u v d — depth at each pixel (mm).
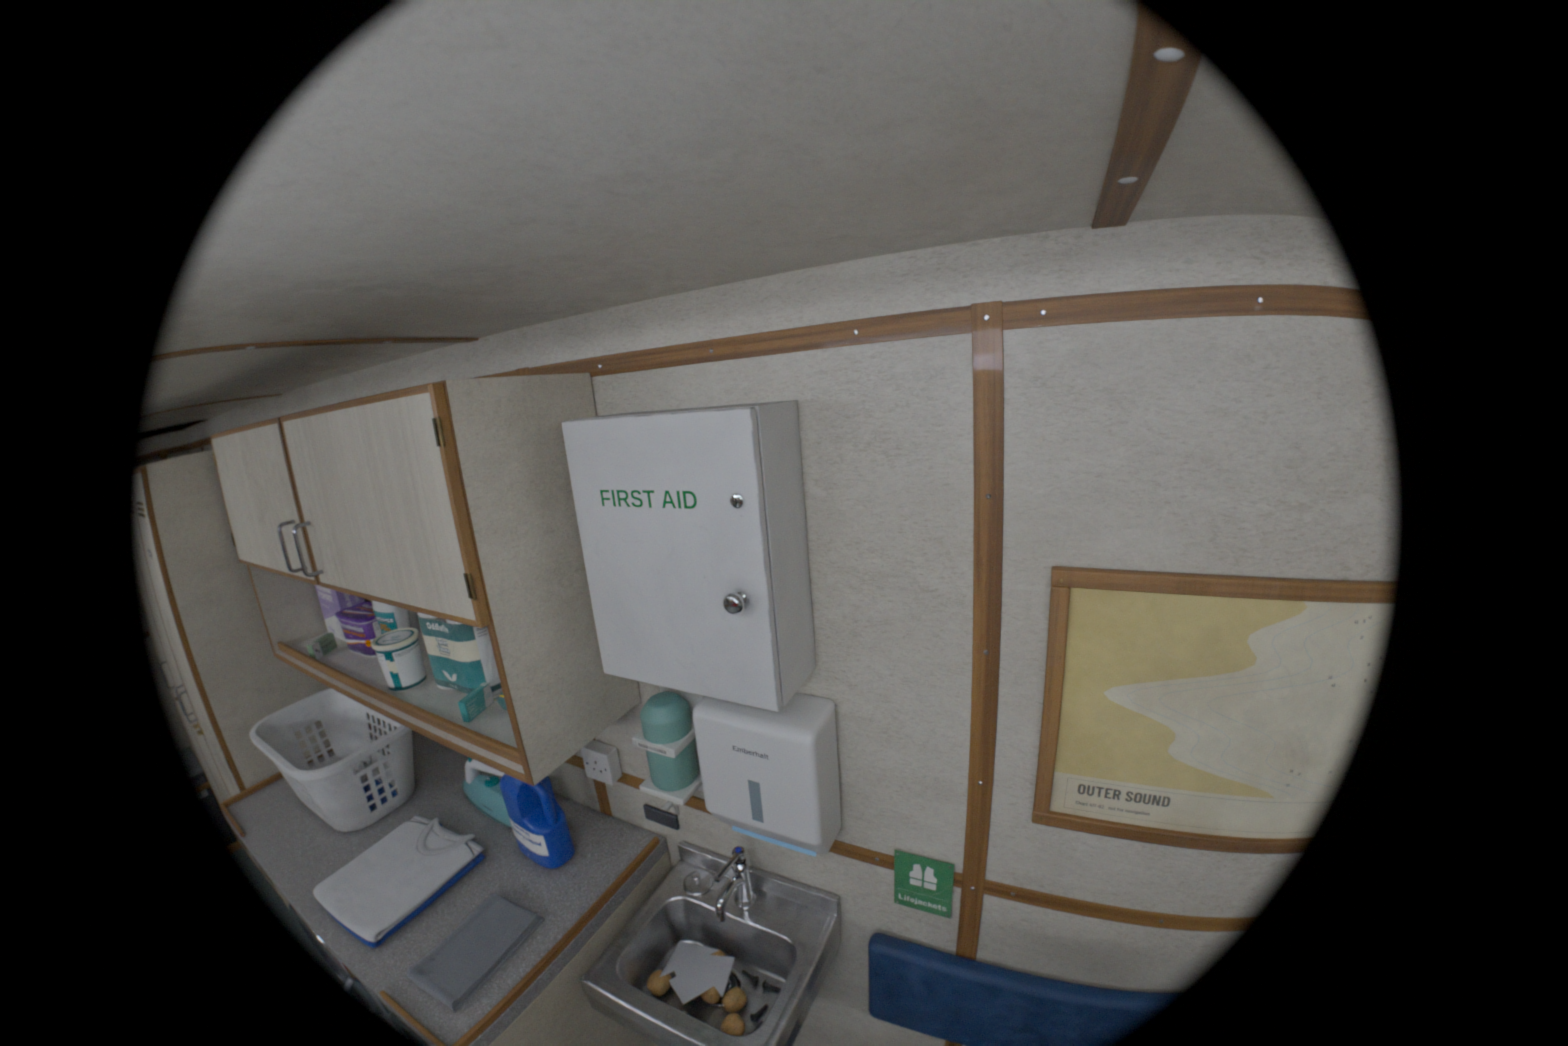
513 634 895
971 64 268
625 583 910
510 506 884
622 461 849
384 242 455
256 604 1494
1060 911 851
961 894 932
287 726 1466
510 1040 844
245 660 1459
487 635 1193
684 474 800
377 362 1321
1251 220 538
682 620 871
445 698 1213
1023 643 785
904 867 972
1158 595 674
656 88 275
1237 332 577
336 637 1605
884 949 997
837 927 1066
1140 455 660
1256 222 536
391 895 1064
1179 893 750
